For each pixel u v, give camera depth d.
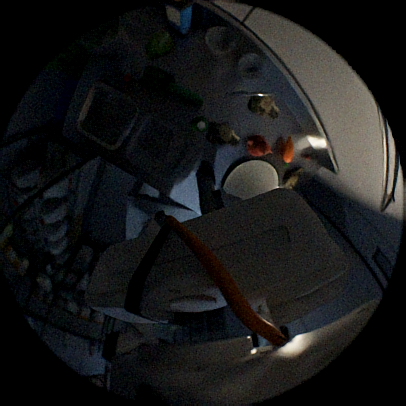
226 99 0.379
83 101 0.259
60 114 0.593
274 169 0.519
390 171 0.163
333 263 0.056
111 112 0.366
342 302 0.895
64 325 1.010
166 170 0.513
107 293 0.075
